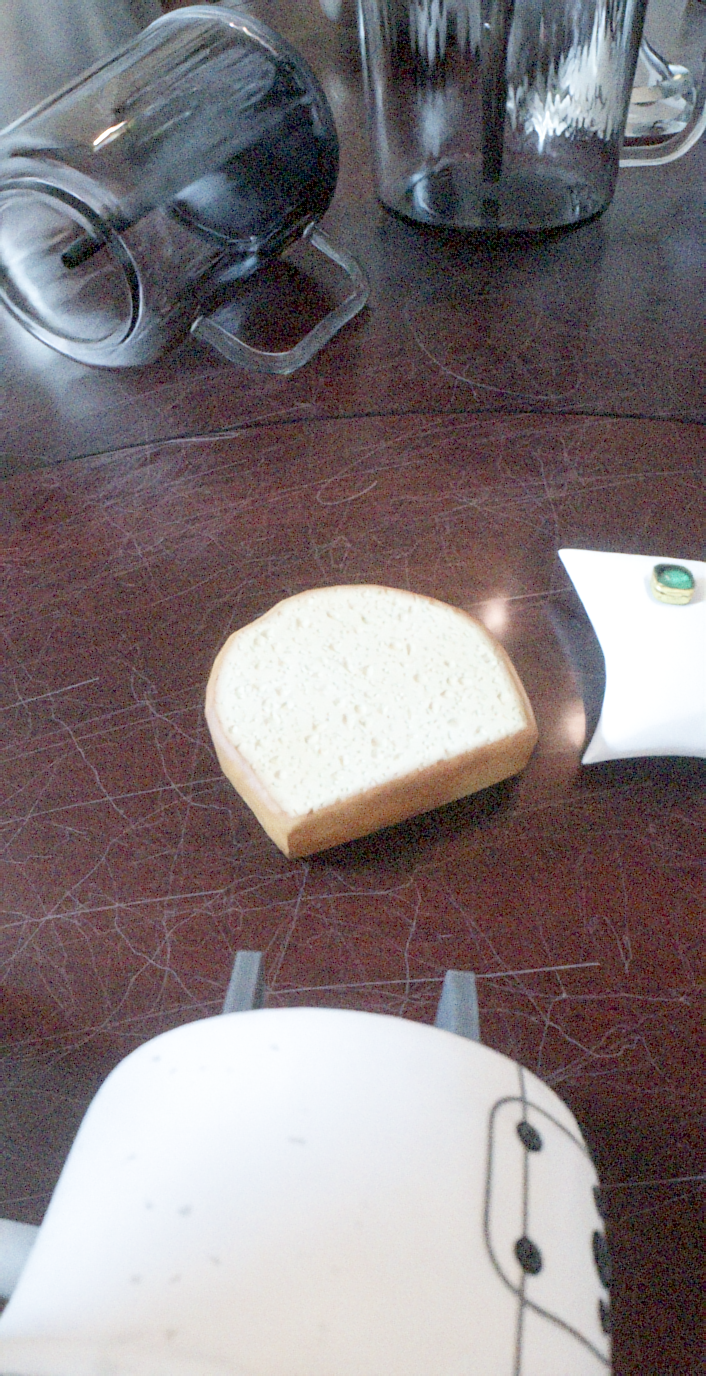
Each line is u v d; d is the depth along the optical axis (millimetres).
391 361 177
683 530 134
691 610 117
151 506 220
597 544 148
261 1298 60
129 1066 95
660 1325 140
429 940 175
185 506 214
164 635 215
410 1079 69
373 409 181
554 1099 71
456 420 167
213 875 204
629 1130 148
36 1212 221
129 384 228
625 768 149
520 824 164
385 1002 180
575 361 143
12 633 242
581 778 155
